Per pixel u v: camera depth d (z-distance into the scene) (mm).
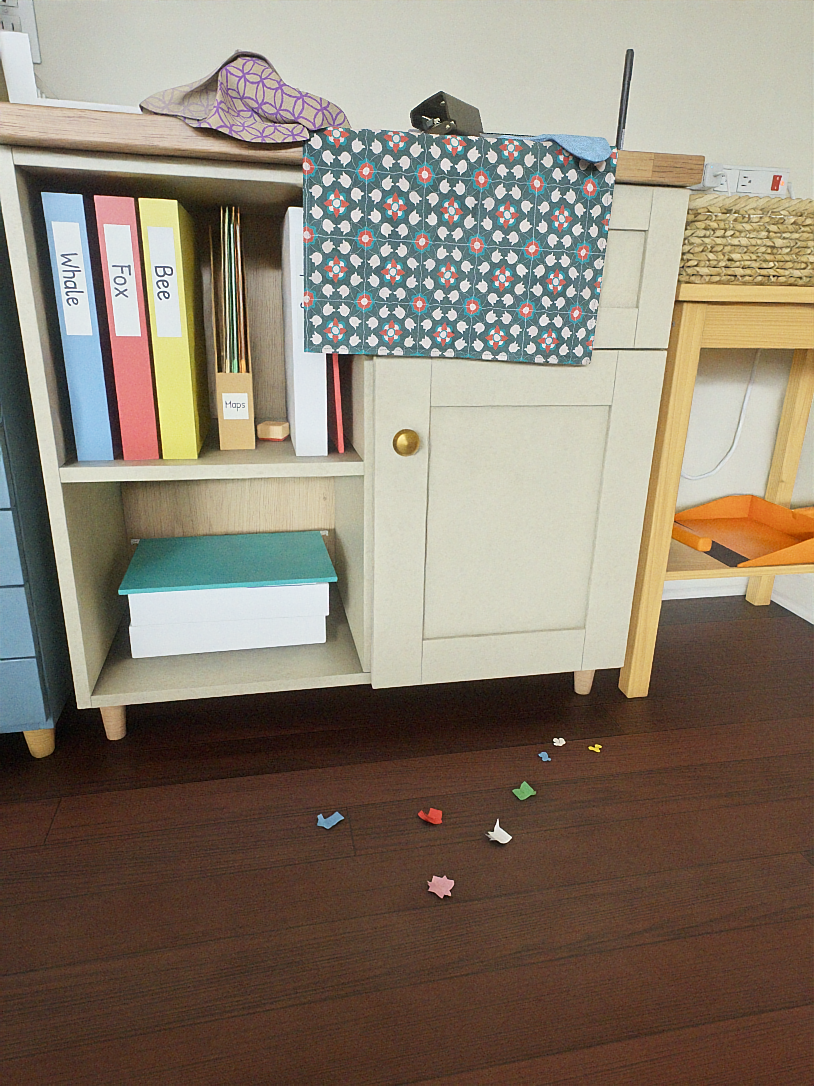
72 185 875
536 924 724
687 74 1215
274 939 700
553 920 730
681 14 1183
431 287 823
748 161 1284
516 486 962
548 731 1047
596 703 1124
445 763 969
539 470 962
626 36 1176
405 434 867
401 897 752
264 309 1173
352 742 1009
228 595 1036
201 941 696
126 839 822
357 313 814
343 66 1106
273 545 1169
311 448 943
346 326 816
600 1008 641
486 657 1032
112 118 712
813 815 891
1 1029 612
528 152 798
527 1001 646
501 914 735
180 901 741
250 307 1167
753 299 941
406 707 1099
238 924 716
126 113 714
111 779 922
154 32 1044
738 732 1059
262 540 1194
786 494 1431
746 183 1266
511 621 1030
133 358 859
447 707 1102
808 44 1241
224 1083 574
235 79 739
